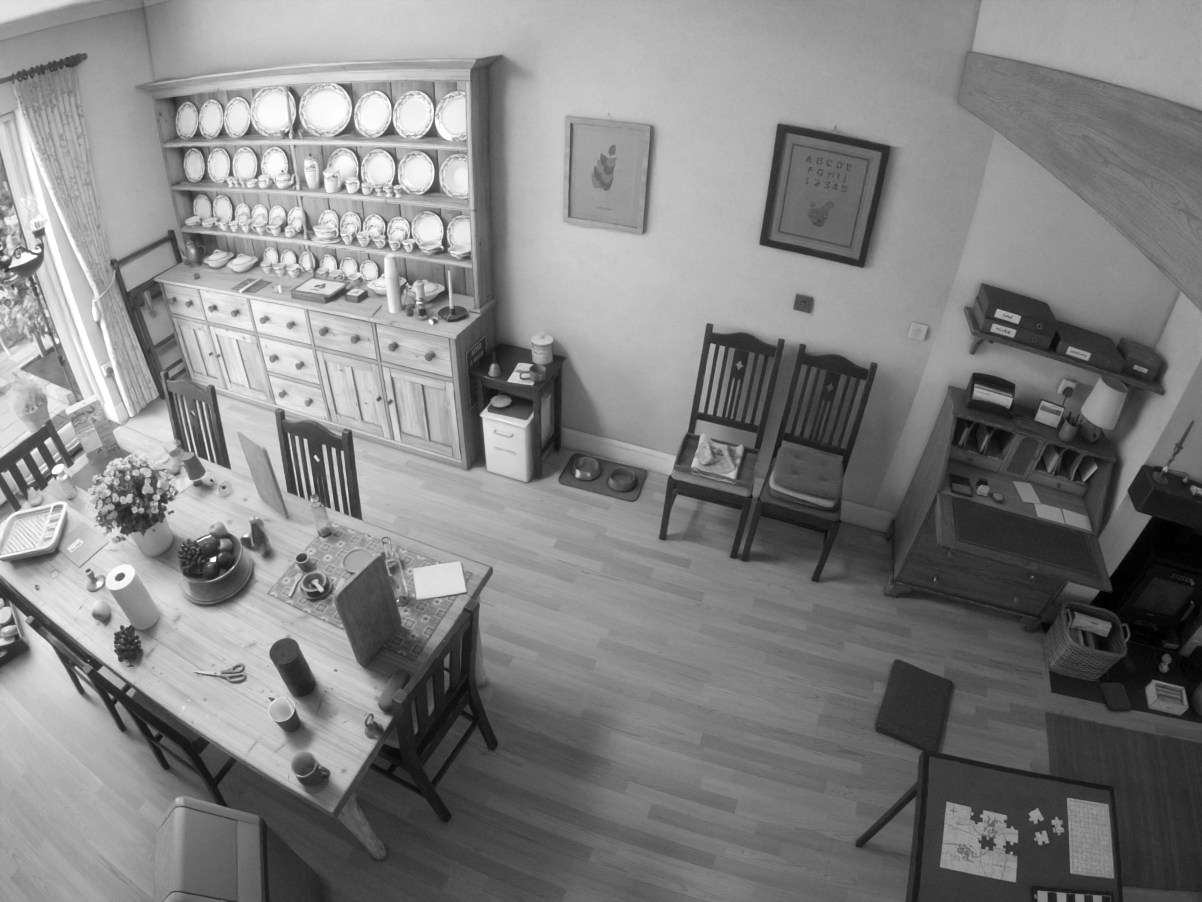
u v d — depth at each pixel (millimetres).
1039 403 2802
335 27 3035
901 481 3501
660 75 2713
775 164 2759
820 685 2892
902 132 2478
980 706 2760
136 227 3931
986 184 2455
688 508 3835
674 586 3363
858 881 2139
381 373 3789
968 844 1604
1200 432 2238
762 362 3407
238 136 3553
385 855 2166
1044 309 2546
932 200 2598
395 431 4048
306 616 2178
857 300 3015
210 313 4073
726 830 2339
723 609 3251
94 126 3301
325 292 3684
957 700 2795
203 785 2293
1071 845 1547
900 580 3253
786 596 3326
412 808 2353
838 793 2454
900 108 2421
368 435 4174
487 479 3962
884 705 2761
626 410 3912
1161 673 2805
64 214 3214
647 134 2883
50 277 3521
